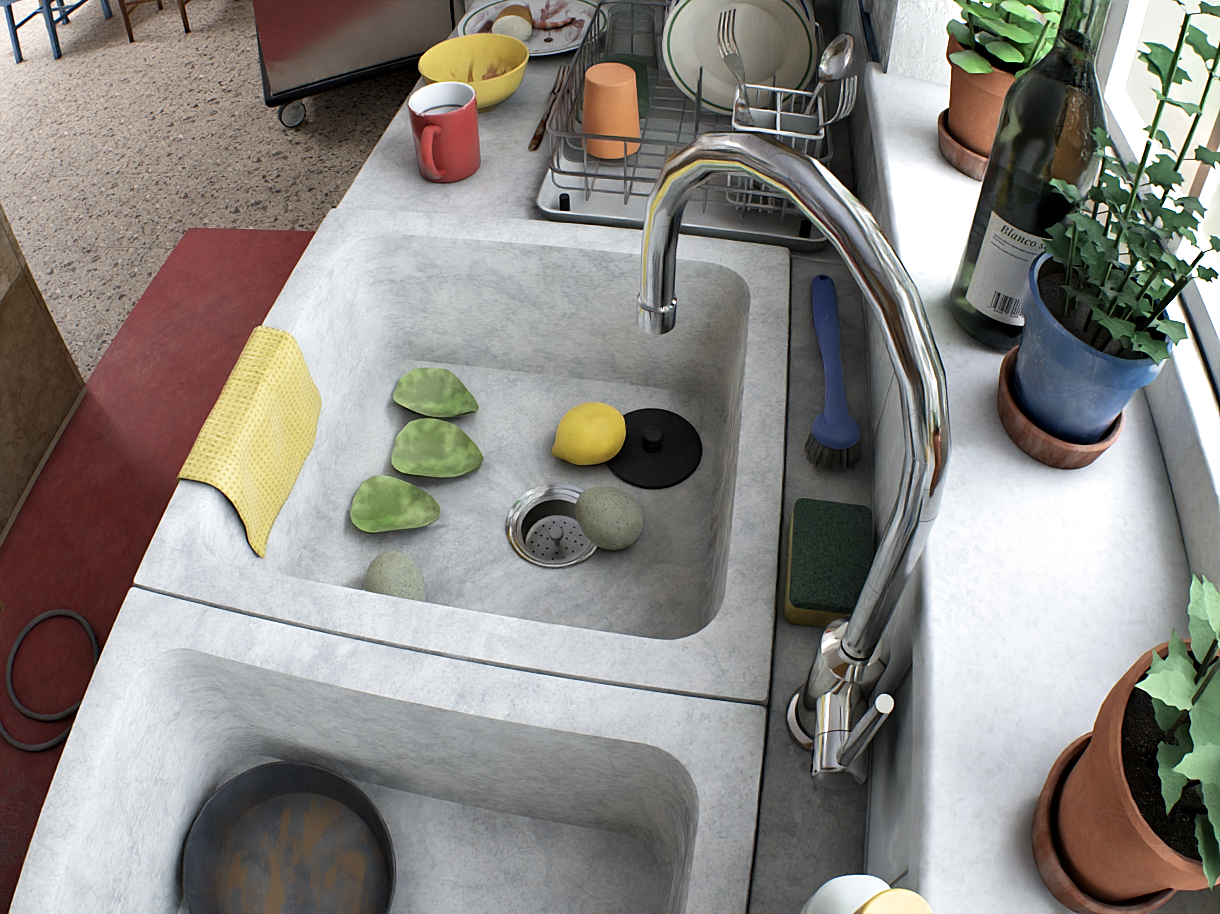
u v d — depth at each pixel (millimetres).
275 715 702
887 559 454
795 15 952
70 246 2522
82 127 3048
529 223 958
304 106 2837
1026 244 525
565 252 939
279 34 2562
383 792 755
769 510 720
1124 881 315
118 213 2615
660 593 888
